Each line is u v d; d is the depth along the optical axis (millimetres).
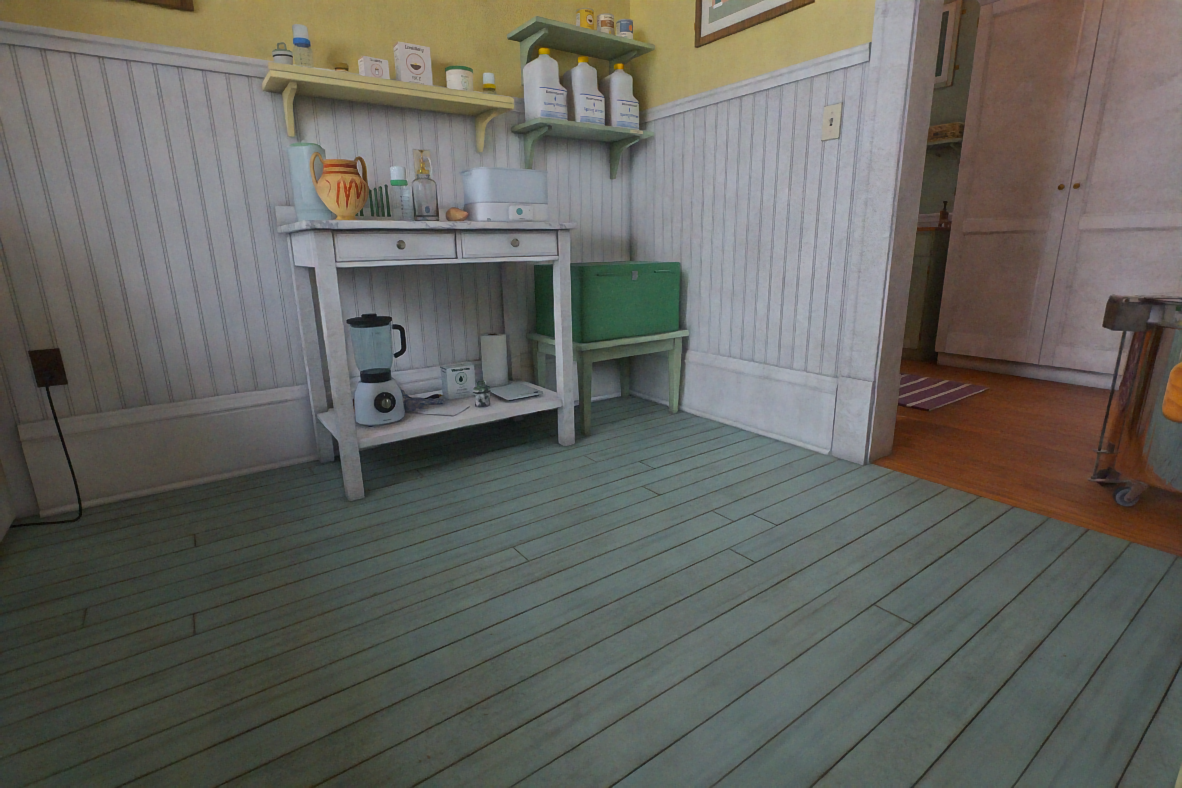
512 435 2478
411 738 955
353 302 2233
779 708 1003
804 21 2022
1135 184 2795
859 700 1017
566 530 1643
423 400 2248
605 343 2389
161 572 1465
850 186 1981
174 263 1884
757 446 2290
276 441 2146
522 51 2415
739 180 2353
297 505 1835
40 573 1470
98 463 1850
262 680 1090
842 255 2044
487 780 878
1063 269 3067
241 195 1955
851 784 860
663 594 1335
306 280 2041
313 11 1976
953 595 1312
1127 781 857
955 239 3464
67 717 1011
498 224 1944
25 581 1435
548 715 997
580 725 975
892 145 1831
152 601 1343
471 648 1167
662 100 2630
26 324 1706
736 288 2454
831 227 2061
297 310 2079
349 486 1843
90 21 1663
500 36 2372
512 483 1976
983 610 1257
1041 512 1693
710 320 2604
